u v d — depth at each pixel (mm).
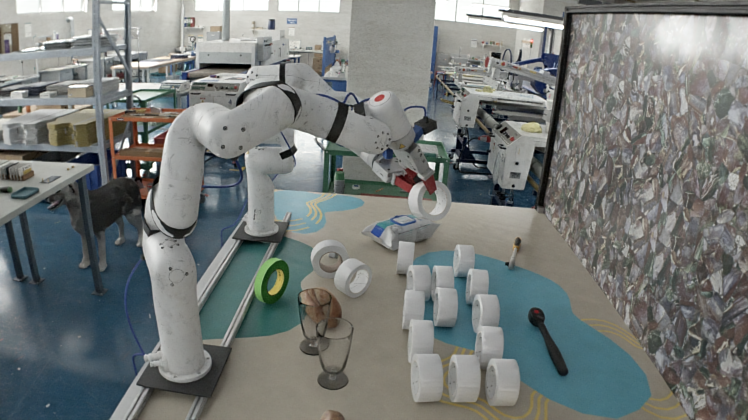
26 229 2771
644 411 1001
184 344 987
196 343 1012
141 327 2626
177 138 881
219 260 1611
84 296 2843
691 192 1079
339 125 1001
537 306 1451
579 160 1836
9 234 2784
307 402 1023
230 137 835
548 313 1414
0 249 3270
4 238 3450
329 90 1480
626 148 1449
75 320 2594
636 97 1384
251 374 1093
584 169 1783
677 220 1138
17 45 4113
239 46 8110
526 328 1336
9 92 3961
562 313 1416
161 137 6070
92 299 2824
